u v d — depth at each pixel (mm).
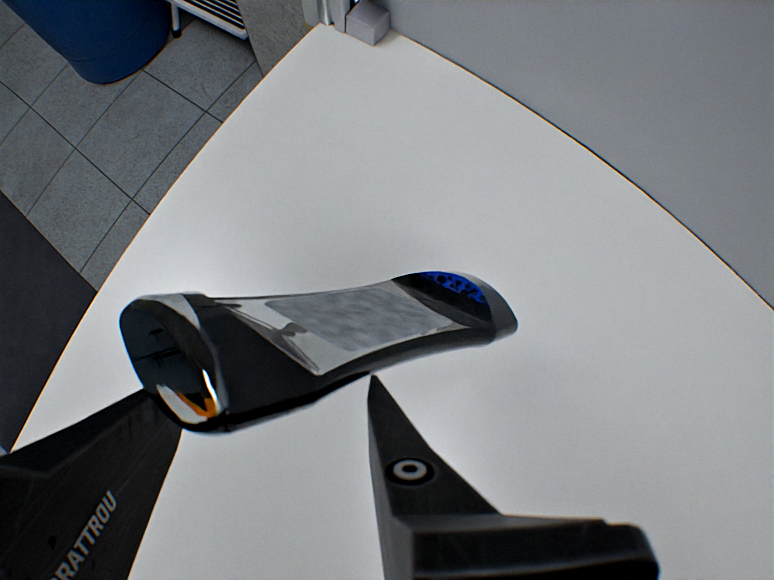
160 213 364
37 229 1121
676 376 352
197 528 328
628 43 252
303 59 387
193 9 979
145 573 320
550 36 292
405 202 368
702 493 337
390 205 368
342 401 346
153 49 1169
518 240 366
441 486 75
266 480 336
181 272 358
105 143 1160
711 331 358
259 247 361
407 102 382
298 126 377
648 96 280
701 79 235
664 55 240
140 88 1188
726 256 360
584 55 288
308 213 366
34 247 1109
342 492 336
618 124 327
